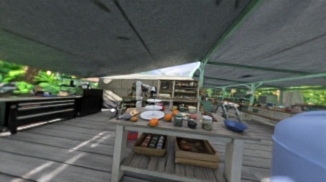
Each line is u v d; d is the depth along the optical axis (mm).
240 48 1580
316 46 1217
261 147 1081
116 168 573
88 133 1193
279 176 430
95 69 2025
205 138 512
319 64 1627
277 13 914
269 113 2237
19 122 1099
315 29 989
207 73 3547
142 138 851
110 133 1225
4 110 1037
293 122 421
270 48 1433
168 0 724
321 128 336
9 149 826
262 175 695
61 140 1006
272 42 1293
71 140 1016
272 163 489
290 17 913
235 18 1036
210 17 966
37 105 1230
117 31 979
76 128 1319
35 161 711
